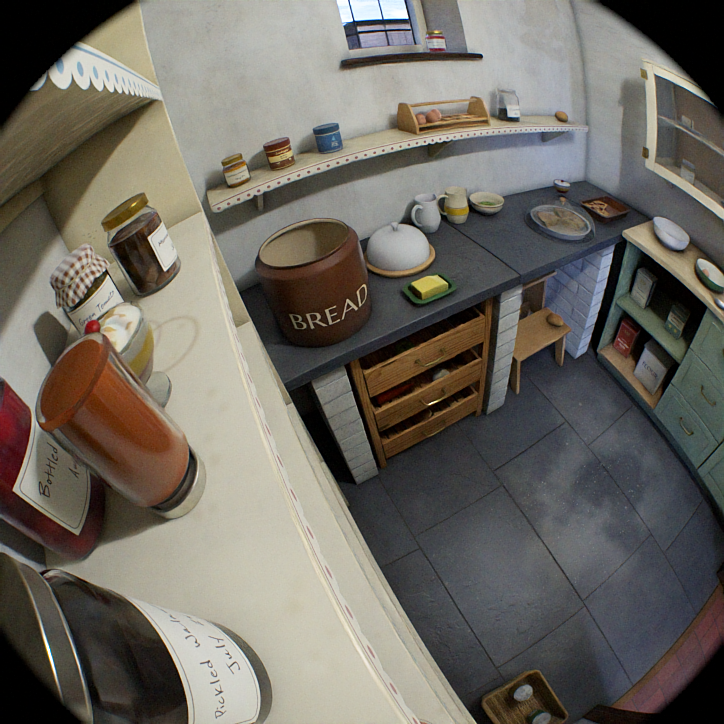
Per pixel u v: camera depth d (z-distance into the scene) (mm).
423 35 1008
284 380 1024
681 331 1236
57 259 427
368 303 1081
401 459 1725
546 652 1022
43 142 126
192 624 132
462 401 1626
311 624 172
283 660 158
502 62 995
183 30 539
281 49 749
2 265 253
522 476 1556
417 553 1435
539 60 1004
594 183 1593
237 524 217
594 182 1588
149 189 497
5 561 55
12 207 253
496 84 1080
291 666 155
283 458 569
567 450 1581
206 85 746
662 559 1093
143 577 196
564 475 1509
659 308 1413
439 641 1170
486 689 980
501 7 748
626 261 1313
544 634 1080
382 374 1255
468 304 1136
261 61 759
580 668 914
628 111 1021
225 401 283
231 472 242
